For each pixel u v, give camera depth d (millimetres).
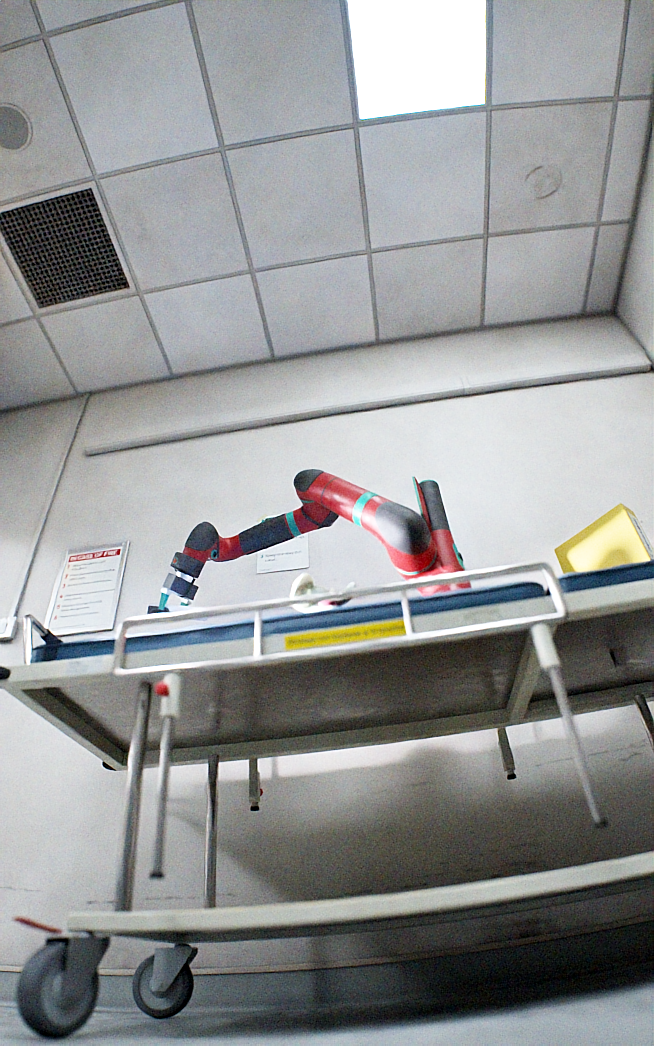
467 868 1473
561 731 1682
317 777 1697
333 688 1390
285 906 888
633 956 1262
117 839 1635
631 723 1661
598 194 2586
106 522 2540
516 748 1670
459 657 1317
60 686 1292
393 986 1306
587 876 852
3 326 2870
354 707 1491
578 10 1984
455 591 1232
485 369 2896
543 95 2242
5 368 3064
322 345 3155
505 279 2919
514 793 1586
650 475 2292
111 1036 810
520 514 2254
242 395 3024
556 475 2362
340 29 2021
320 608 1384
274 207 2559
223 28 1984
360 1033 757
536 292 2986
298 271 2814
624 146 2410
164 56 2037
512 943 1330
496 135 2369
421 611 1208
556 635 1278
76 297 2800
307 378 3044
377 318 3058
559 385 2741
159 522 2494
